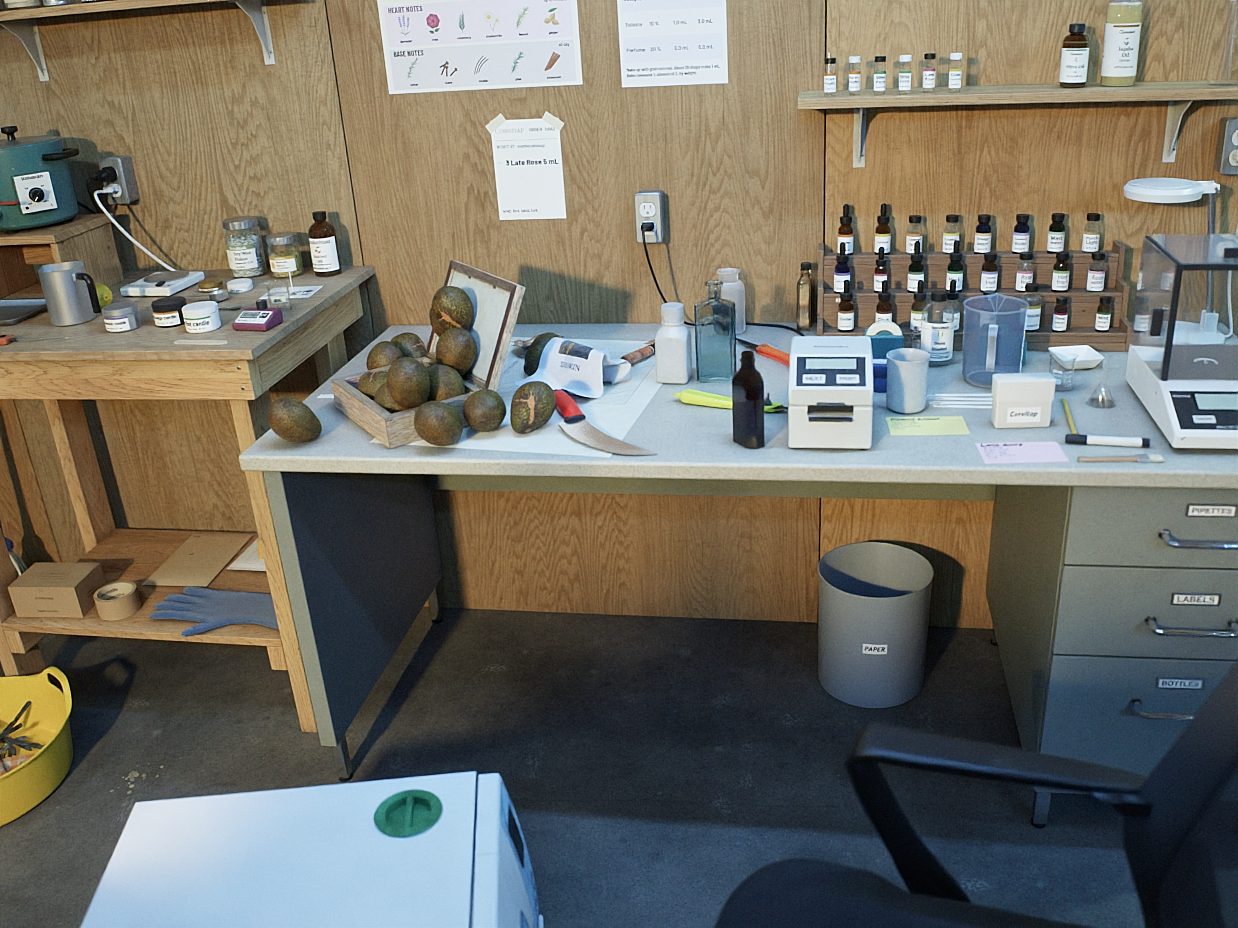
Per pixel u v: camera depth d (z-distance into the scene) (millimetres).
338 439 1931
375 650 2374
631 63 2234
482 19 2246
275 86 2375
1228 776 1077
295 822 1513
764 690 2462
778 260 2351
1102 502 1691
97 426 2816
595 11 2204
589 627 2742
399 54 2302
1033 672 1968
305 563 2043
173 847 1478
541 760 2287
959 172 2215
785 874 1346
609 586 2755
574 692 2497
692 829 2077
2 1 2394
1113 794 1191
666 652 2622
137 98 2437
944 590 2606
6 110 2500
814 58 2173
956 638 2601
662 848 2036
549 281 2455
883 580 2503
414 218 2447
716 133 2264
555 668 2588
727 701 2434
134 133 2472
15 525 2998
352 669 2257
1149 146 2133
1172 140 2102
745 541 2640
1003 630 2301
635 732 2354
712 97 2236
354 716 2269
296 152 2428
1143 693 1816
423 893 1381
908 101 2037
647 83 2245
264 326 2065
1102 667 1808
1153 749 1857
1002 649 2308
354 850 1458
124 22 2370
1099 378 1989
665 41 2205
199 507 2866
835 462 1723
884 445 1772
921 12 2105
